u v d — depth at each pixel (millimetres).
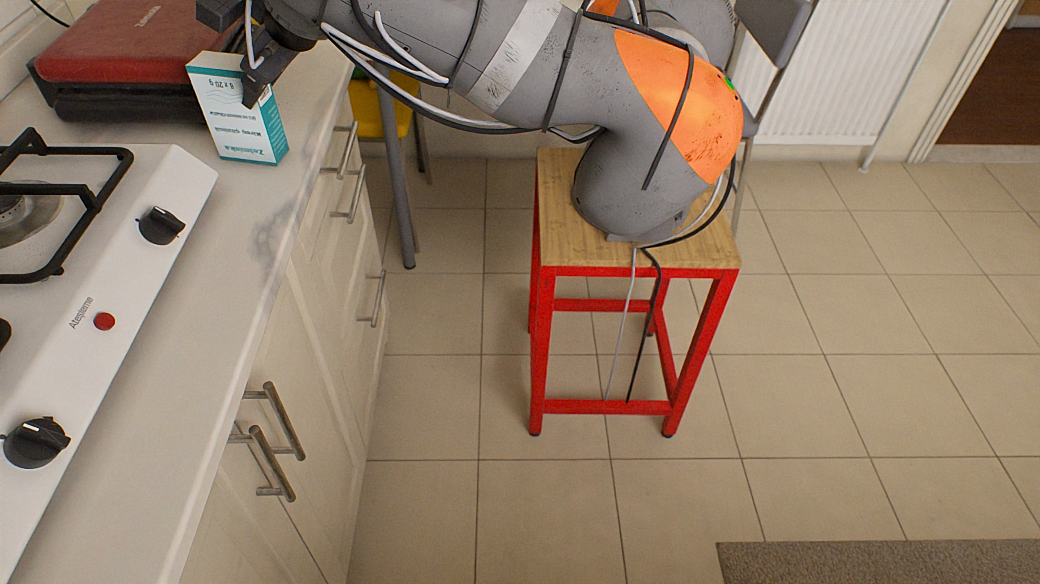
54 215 675
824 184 2391
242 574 741
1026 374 1783
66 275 615
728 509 1485
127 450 569
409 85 1870
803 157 2482
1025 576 1386
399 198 1810
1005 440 1632
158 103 902
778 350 1823
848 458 1586
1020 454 1605
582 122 655
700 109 622
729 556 1402
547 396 1695
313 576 1020
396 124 1654
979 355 1827
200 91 803
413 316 1883
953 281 2039
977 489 1535
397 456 1562
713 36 956
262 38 695
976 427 1658
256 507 781
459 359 1775
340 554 1212
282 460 874
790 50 1606
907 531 1458
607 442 1603
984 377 1772
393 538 1420
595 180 702
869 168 2470
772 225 2215
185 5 975
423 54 602
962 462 1585
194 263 738
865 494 1519
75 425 544
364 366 1406
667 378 1580
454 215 2214
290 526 907
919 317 1926
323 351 1075
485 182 2353
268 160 867
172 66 856
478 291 1960
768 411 1678
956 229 2222
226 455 695
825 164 2483
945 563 1402
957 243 2170
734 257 1165
